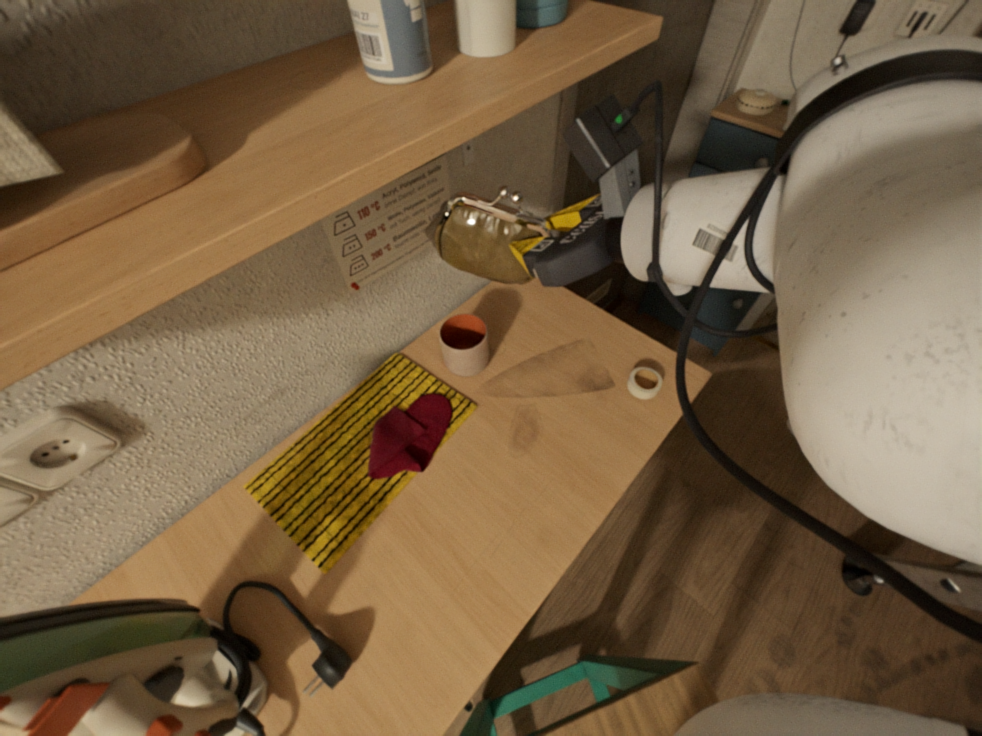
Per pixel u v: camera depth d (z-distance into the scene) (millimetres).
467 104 308
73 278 203
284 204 237
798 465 1508
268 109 309
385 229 569
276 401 603
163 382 462
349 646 480
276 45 368
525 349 729
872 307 79
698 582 1293
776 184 225
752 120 1163
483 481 592
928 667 1160
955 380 67
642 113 1202
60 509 455
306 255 507
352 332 641
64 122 300
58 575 497
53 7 269
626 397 668
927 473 73
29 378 369
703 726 84
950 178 93
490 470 601
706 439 174
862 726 75
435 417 644
